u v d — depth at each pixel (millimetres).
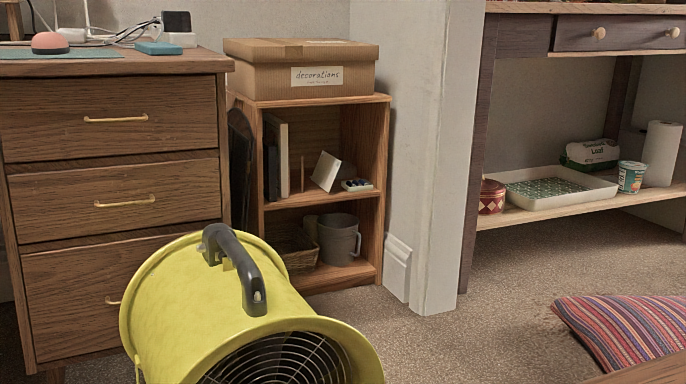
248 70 1495
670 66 2292
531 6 1530
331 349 961
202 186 1184
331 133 1934
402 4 1574
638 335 1353
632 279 1910
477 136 1611
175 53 1141
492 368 1423
